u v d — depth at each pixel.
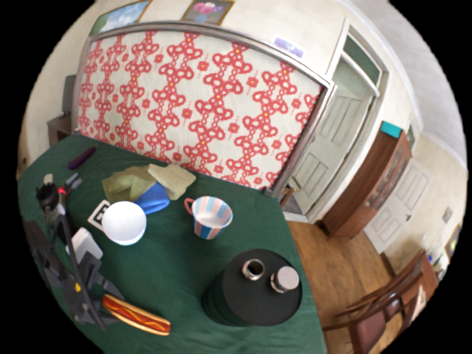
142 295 0.162
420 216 0.968
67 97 0.418
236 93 0.476
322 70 0.864
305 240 1.510
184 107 0.484
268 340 0.151
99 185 0.314
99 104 0.387
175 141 0.551
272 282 0.155
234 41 0.356
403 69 0.532
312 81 0.455
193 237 0.357
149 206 0.358
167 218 0.370
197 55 0.381
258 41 0.343
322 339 0.135
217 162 0.619
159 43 0.320
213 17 0.588
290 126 0.557
